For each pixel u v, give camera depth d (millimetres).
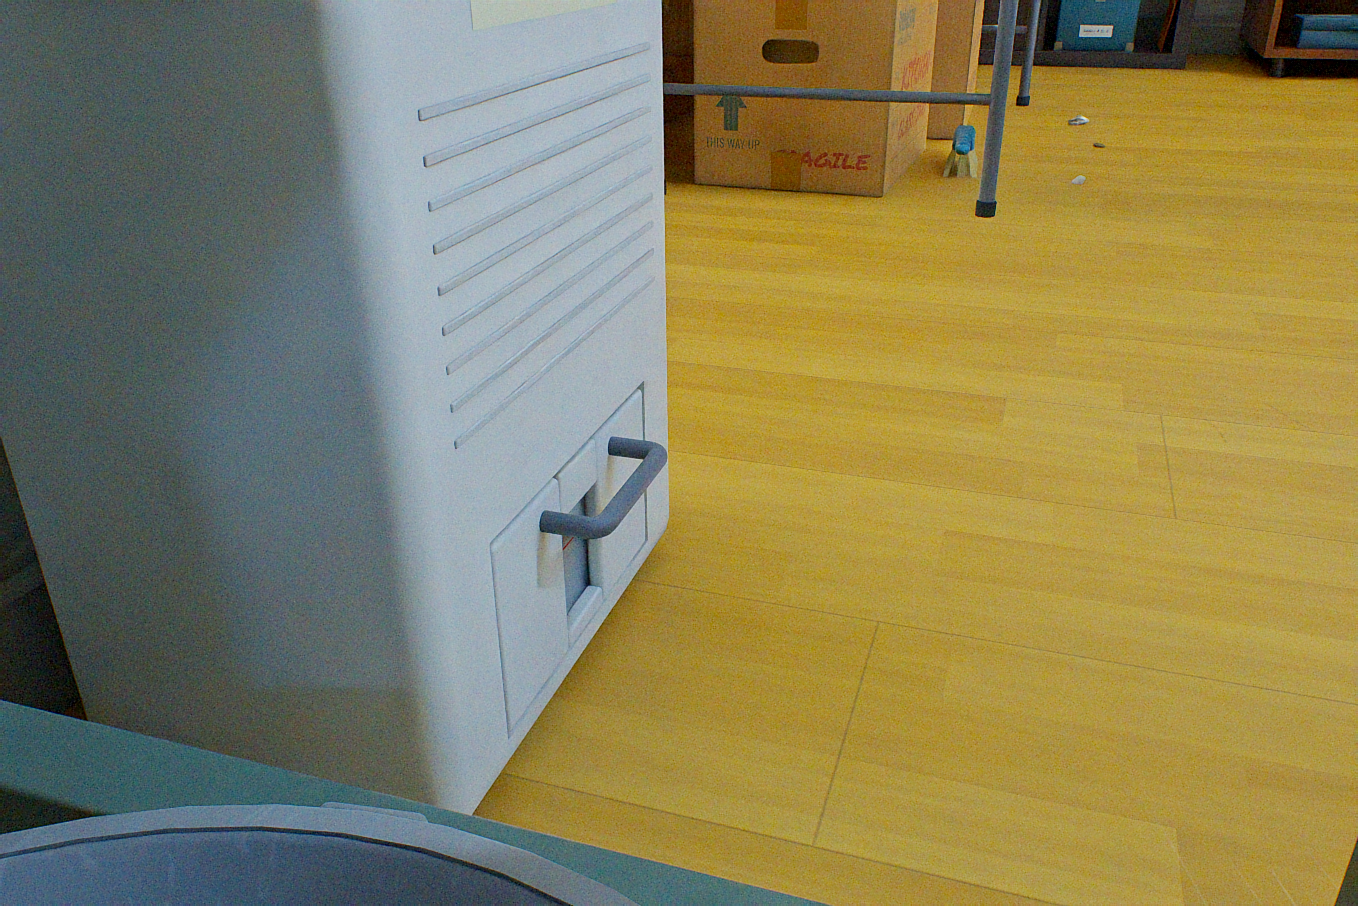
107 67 380
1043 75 2954
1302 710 605
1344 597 703
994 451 898
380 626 452
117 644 511
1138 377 1038
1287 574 728
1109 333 1147
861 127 1671
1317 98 2537
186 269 406
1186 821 532
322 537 442
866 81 1641
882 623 682
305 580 455
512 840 284
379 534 431
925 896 493
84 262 420
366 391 404
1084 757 572
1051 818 534
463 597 471
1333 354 1086
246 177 381
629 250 606
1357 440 910
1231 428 934
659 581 727
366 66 359
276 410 421
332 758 497
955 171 1873
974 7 2025
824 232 1523
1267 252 1410
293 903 214
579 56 511
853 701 615
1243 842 520
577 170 526
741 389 1021
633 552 681
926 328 1166
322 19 348
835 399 998
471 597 478
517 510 511
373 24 358
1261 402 982
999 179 1813
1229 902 489
